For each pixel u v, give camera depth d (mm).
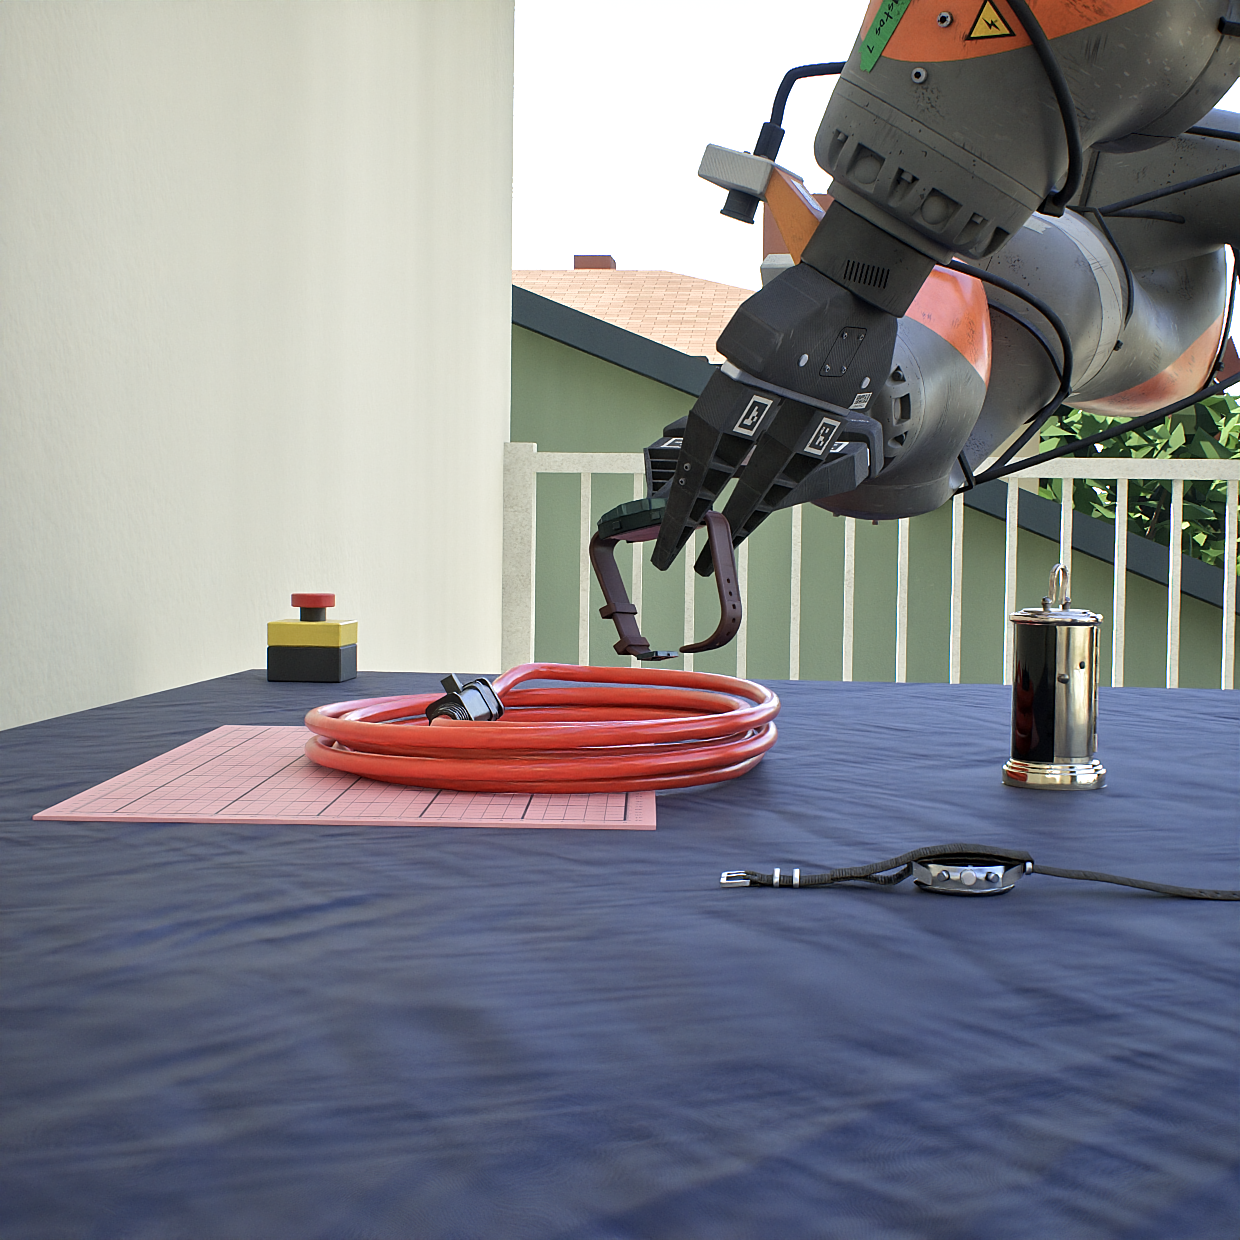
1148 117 889
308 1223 432
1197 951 724
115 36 1892
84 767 1212
